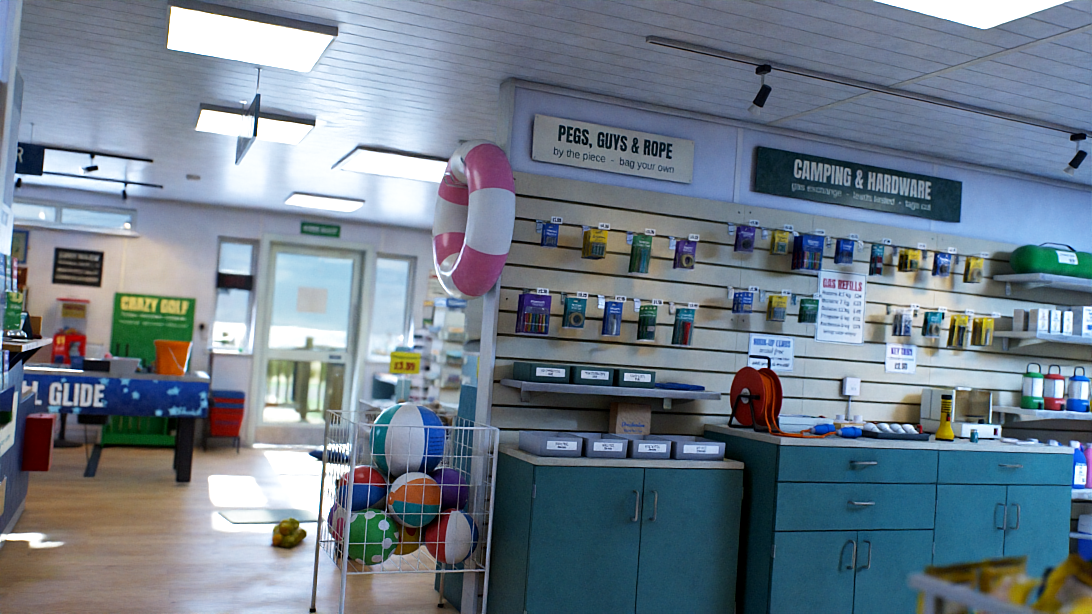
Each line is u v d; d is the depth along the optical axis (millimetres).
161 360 7117
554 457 3738
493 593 3983
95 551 4920
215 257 9434
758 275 4631
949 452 4301
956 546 4313
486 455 4087
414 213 8981
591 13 3292
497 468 4058
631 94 4292
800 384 4720
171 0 3408
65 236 8924
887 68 3656
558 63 3901
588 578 3764
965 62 3515
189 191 8557
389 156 6134
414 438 3881
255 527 5797
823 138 4797
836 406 4804
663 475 3897
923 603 1662
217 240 9547
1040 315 4981
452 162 4157
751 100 4248
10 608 3880
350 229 9948
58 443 8588
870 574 4124
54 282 8882
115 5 3558
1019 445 4505
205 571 4688
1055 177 5379
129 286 9132
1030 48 3317
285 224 9695
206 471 7828
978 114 4203
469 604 4093
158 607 4046
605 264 4316
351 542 3706
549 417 4204
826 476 4038
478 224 3836
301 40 3715
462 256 3919
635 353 4370
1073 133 4327
